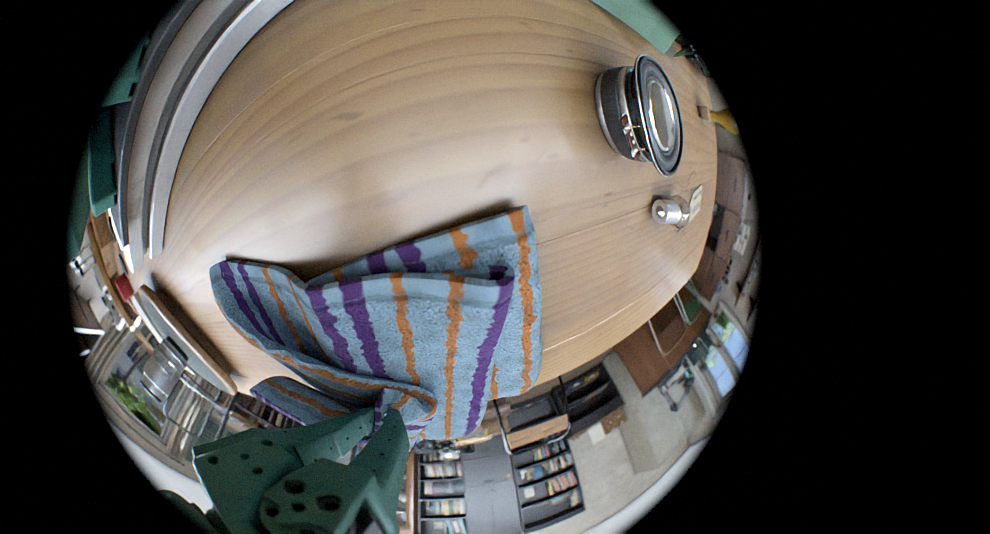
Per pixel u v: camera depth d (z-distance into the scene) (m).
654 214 0.059
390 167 0.062
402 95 0.051
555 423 0.608
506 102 0.050
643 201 0.061
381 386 0.093
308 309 0.073
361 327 0.078
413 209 0.069
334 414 0.082
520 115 0.052
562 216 0.069
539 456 1.285
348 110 0.052
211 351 0.134
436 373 0.101
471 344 0.083
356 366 0.091
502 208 0.069
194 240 0.074
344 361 0.088
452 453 1.826
